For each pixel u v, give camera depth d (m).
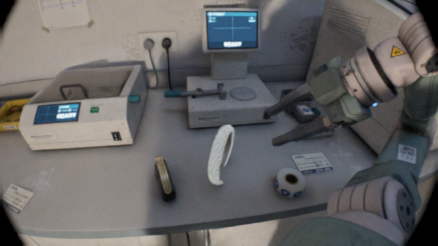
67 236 0.391
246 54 0.738
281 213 0.440
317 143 0.615
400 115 0.275
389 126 0.502
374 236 0.116
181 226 0.411
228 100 0.663
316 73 0.268
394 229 0.135
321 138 0.634
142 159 0.553
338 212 0.175
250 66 0.915
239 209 0.438
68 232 0.381
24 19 0.657
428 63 0.157
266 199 0.458
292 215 0.456
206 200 0.455
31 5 0.635
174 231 0.421
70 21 0.702
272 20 0.816
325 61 0.759
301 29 0.854
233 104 0.643
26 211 0.399
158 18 0.753
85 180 0.488
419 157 0.215
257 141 0.620
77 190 0.462
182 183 0.492
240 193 0.471
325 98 0.232
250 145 0.605
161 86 0.902
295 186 0.453
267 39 0.862
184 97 0.835
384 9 0.472
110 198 0.451
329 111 0.241
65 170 0.510
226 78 0.785
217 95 0.690
